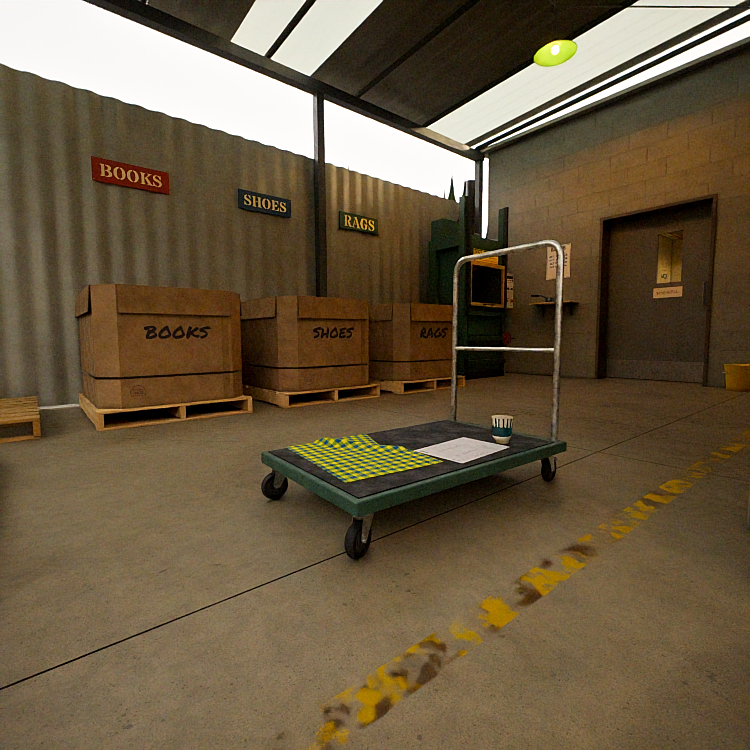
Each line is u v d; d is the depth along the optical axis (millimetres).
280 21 4180
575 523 1295
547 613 875
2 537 1231
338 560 1090
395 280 5938
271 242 4731
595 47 4725
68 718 641
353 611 886
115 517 1364
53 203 3511
